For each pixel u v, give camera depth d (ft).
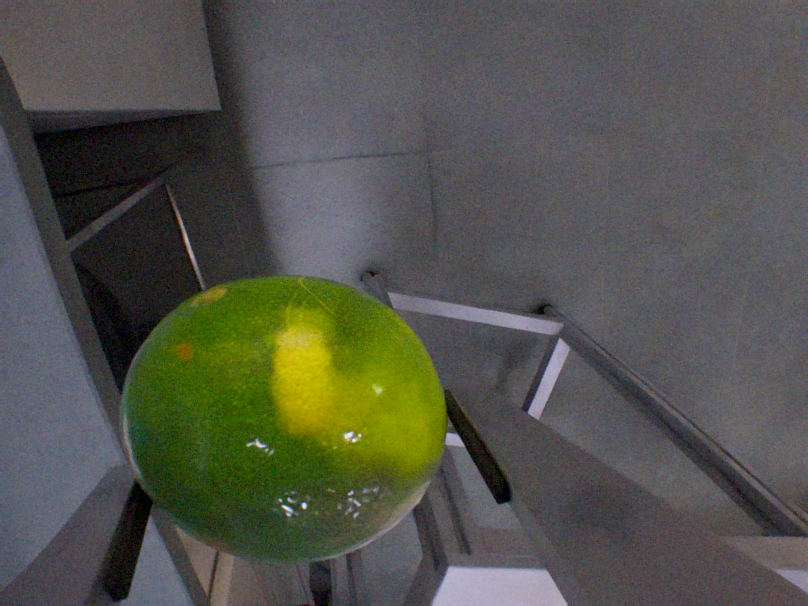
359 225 3.907
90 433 1.012
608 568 0.207
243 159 3.599
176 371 0.252
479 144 3.829
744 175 4.282
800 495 6.037
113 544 0.265
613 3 3.596
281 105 3.509
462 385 0.368
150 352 0.269
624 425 5.087
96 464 1.041
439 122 3.723
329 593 5.240
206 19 3.227
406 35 3.471
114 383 1.071
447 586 1.419
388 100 3.611
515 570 1.440
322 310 0.275
